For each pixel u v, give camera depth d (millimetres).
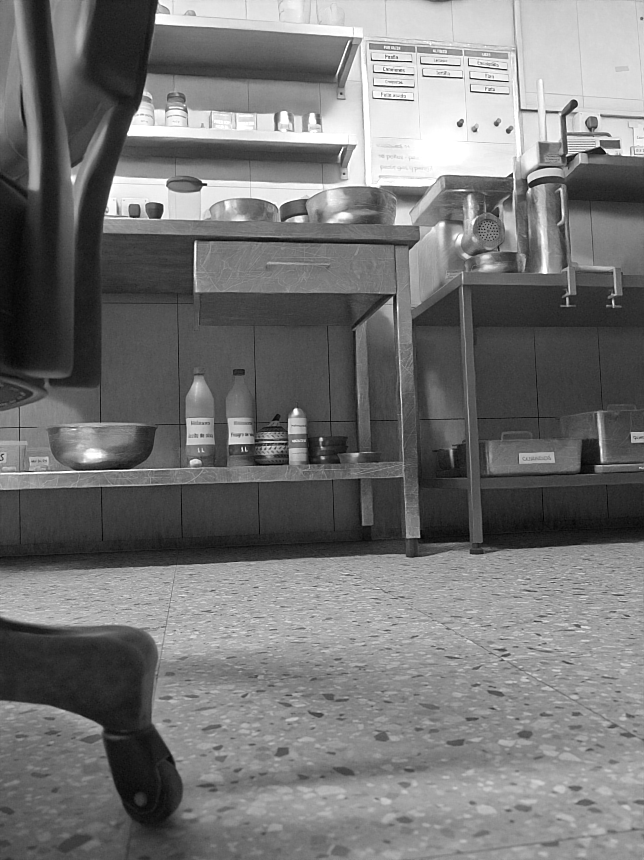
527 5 2704
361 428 2421
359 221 1948
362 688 764
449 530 2508
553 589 1340
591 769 538
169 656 927
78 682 471
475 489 1944
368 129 2544
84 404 2344
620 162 2384
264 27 2237
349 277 1917
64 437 1928
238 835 456
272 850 436
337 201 1931
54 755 599
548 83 2696
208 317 2208
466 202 2214
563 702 695
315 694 748
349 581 1525
